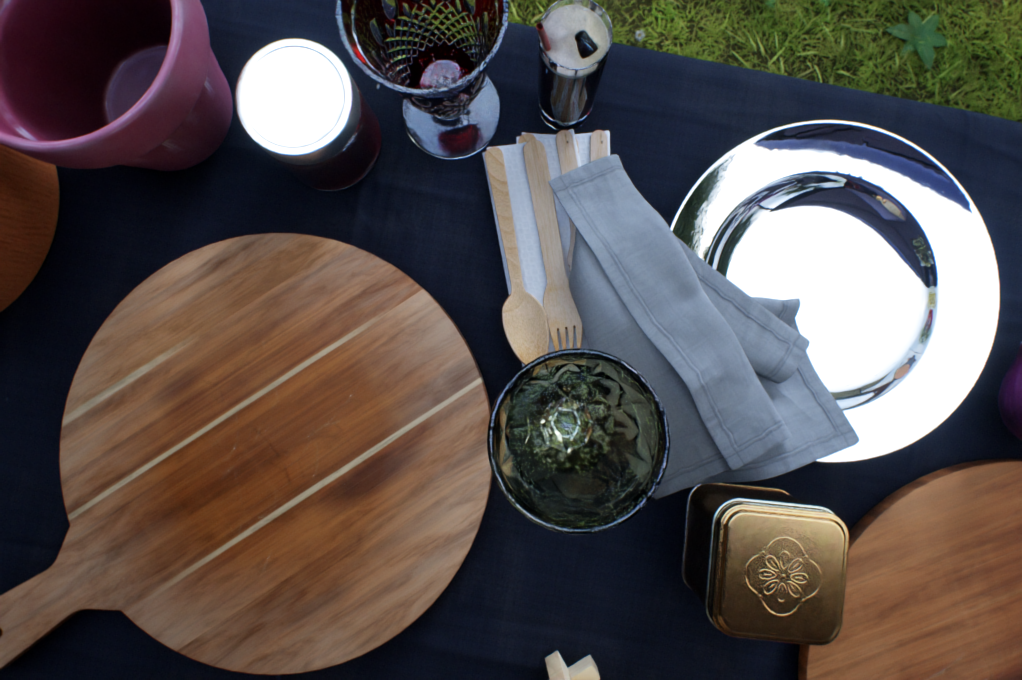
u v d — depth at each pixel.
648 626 0.476
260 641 0.461
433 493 0.464
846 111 0.490
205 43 0.394
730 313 0.456
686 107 0.491
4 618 0.463
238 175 0.491
